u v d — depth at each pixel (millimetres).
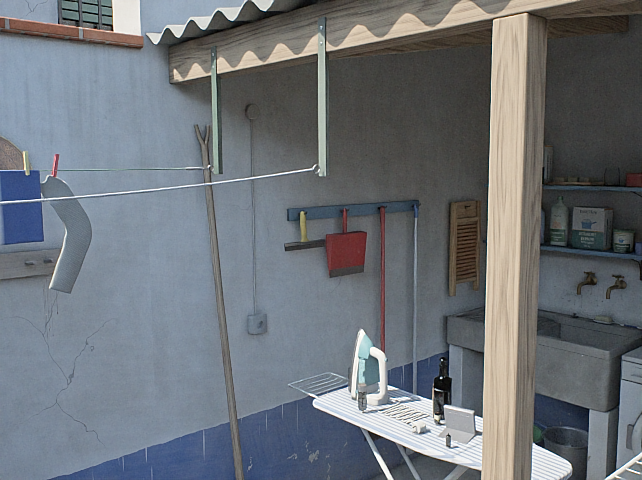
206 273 2784
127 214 2520
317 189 3169
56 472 2420
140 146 2531
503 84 1437
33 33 2202
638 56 3476
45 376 2361
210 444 2875
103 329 2495
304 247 3062
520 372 1488
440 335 3942
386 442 3687
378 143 3430
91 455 2506
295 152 3056
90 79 2377
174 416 2740
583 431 3647
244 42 2172
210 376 2844
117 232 2499
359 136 3331
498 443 1529
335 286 3309
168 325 2683
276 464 3146
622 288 3640
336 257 3195
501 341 1498
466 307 4099
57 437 2411
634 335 3430
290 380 3159
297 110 3042
